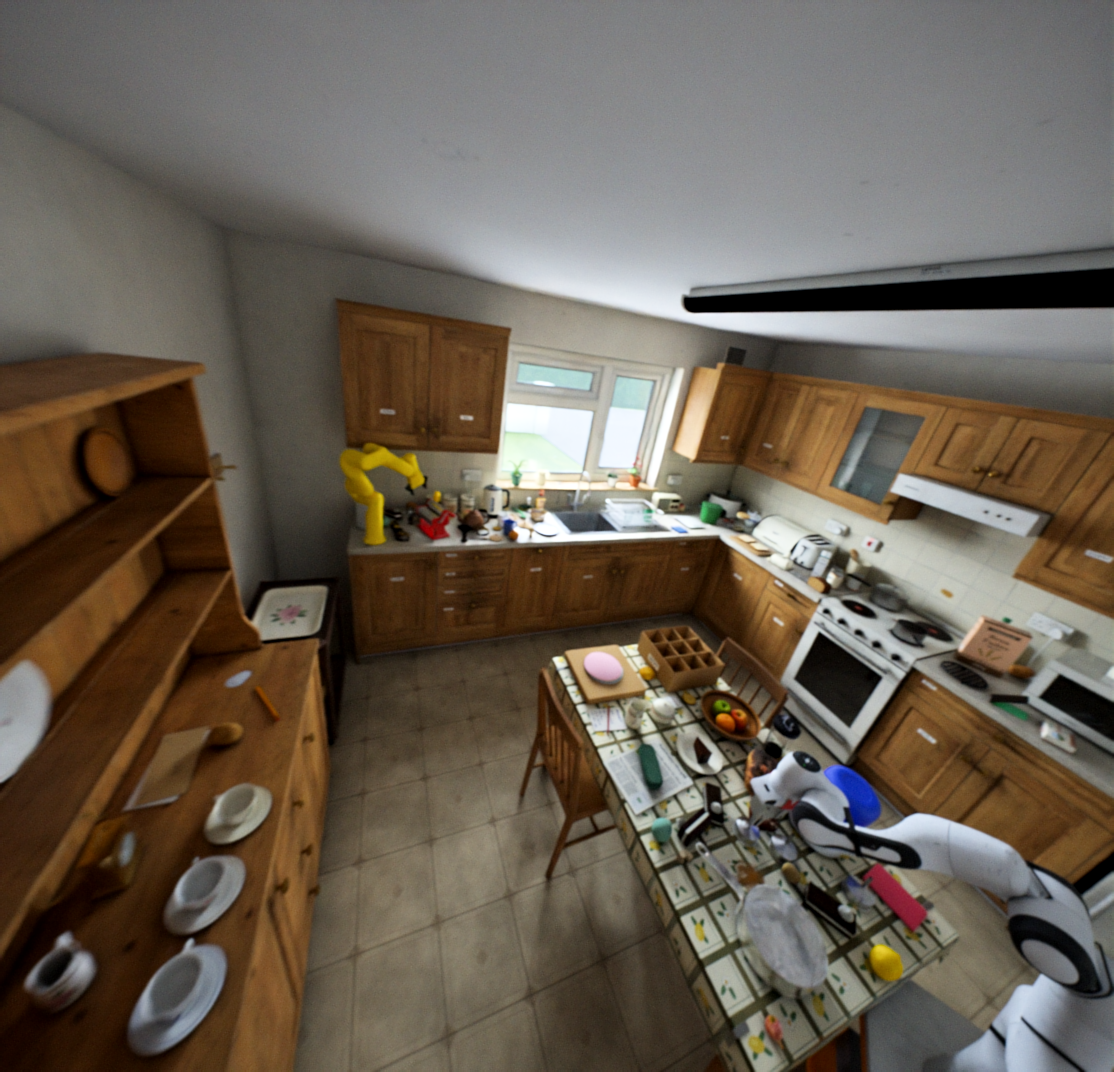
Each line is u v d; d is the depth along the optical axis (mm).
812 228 827
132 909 886
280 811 1096
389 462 2293
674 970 1563
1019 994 921
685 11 367
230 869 961
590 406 3276
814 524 3233
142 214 1332
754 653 3102
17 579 750
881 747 2307
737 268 1235
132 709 910
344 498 2784
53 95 765
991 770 1881
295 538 2786
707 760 1551
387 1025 1341
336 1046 1288
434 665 2791
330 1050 1279
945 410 2221
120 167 1197
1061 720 1810
